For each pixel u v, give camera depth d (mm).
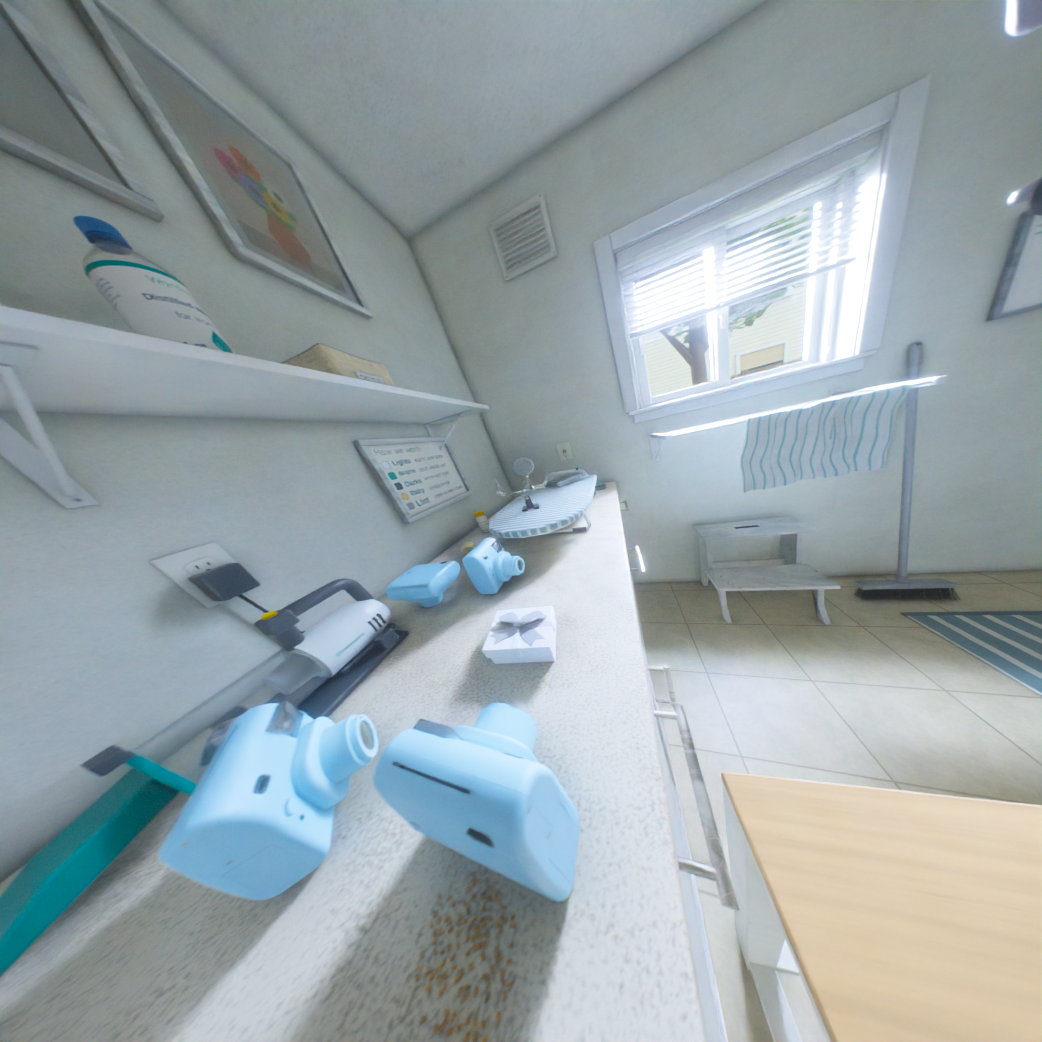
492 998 137
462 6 580
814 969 139
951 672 848
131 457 362
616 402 1224
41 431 260
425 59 642
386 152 804
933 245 797
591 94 782
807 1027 426
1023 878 150
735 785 213
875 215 796
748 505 1305
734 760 762
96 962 180
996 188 726
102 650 314
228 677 401
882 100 697
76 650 300
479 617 470
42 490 301
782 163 784
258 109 630
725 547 1444
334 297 693
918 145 723
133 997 162
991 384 907
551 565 605
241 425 478
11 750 261
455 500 1006
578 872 170
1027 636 894
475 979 143
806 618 1166
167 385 316
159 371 286
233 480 453
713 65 741
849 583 1303
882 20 654
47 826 269
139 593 346
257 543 465
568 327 1127
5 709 262
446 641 427
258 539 467
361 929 168
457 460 1115
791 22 683
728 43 719
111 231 301
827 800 194
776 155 779
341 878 192
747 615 1256
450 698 320
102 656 314
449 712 302
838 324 981
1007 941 135
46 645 286
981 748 675
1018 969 129
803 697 875
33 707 274
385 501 734
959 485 1063
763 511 1301
